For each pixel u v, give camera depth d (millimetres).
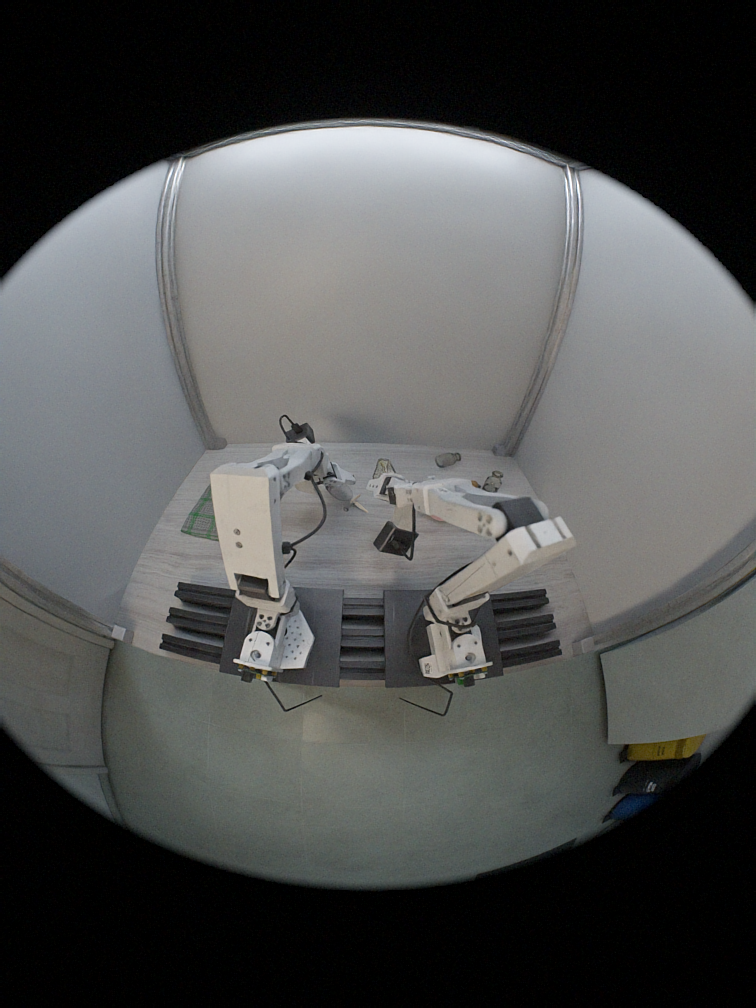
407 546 354
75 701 393
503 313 399
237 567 227
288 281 357
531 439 599
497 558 158
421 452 686
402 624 339
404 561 453
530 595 373
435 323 439
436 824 321
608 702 635
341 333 463
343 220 243
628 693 552
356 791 507
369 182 154
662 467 234
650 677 485
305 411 623
